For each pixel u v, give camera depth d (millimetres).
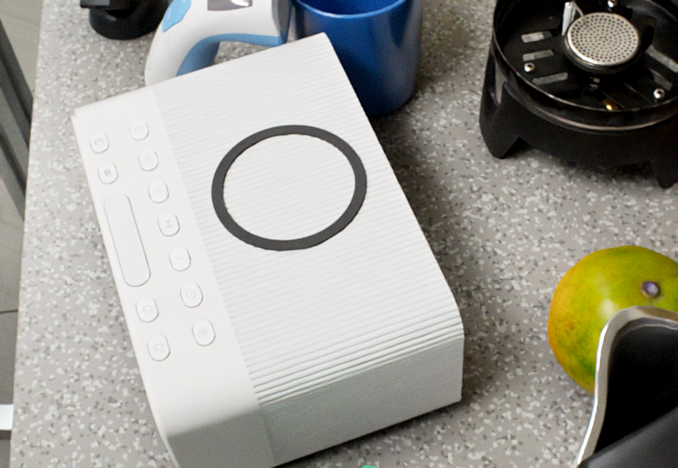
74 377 598
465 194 650
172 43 623
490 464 555
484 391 578
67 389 594
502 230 634
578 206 640
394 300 505
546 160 660
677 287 534
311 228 530
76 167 680
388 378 515
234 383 488
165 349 497
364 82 654
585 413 567
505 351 591
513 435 563
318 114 570
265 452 531
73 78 722
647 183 646
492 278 617
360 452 563
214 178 548
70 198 666
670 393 381
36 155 687
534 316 601
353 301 506
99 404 588
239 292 512
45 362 604
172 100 581
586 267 549
